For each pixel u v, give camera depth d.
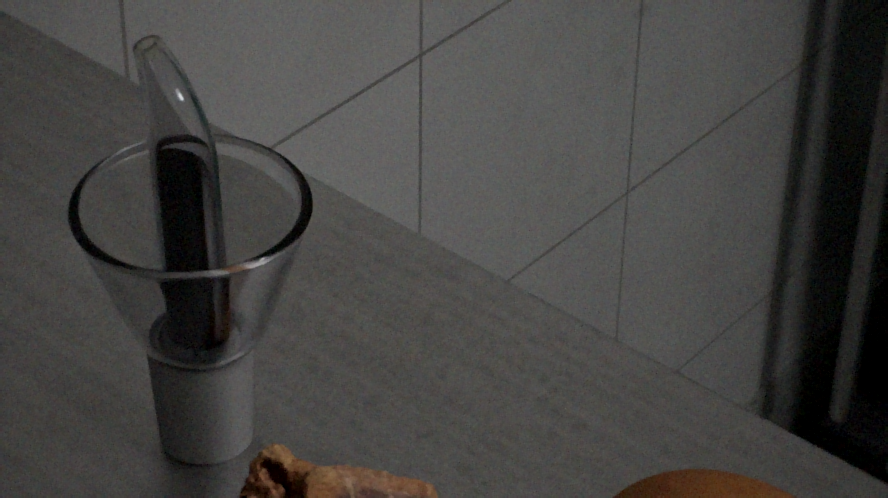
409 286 0.551
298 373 0.525
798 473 0.501
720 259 1.576
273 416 0.513
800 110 1.576
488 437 0.509
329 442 0.507
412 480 0.480
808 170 1.629
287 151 1.126
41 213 0.572
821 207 1.676
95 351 0.530
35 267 0.555
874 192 1.548
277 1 1.070
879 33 1.627
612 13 1.319
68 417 0.512
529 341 0.535
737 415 0.516
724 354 1.649
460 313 0.543
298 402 0.517
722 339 1.635
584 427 0.512
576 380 0.524
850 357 1.639
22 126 0.603
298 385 0.522
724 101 1.479
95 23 0.978
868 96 1.658
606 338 0.537
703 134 1.475
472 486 0.496
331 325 0.539
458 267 0.557
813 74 1.568
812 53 1.553
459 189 1.268
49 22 0.956
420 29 1.172
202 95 1.056
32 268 0.555
